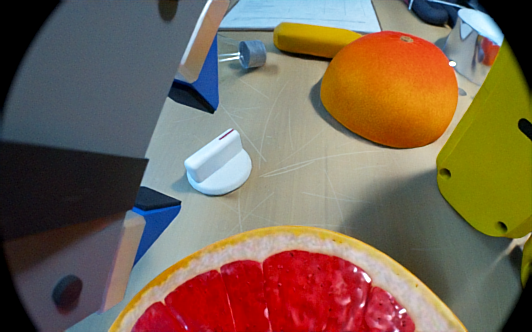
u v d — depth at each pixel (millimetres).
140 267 126
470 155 107
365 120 164
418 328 52
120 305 114
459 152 112
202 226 139
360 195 146
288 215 141
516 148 85
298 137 179
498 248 119
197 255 76
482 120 95
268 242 74
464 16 213
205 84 82
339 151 169
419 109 146
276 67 242
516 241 120
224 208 146
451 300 107
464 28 206
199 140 183
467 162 110
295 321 59
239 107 205
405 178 152
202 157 139
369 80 154
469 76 218
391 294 58
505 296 103
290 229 75
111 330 67
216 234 136
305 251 70
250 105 206
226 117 198
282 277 67
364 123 165
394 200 143
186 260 76
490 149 97
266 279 67
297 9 338
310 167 161
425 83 142
